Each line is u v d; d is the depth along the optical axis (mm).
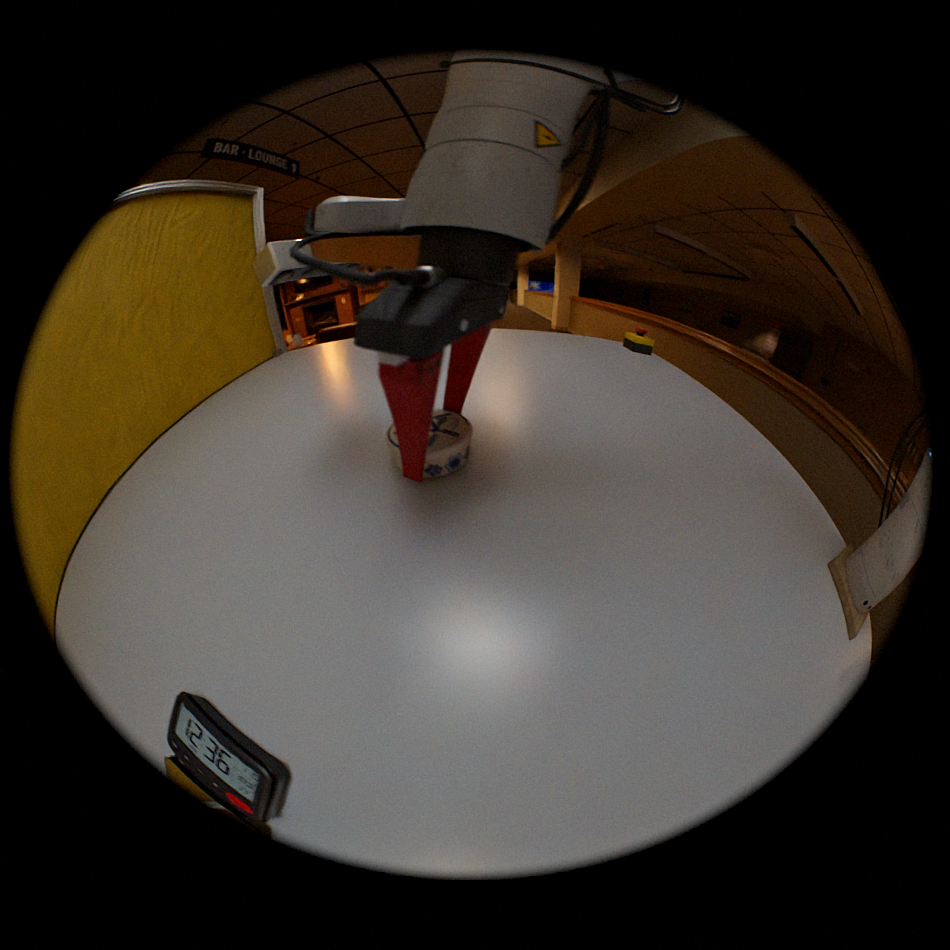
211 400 442
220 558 131
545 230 75
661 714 55
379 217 72
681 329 1531
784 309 1572
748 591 97
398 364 91
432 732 66
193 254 209
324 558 146
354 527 167
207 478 205
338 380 398
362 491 194
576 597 125
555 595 128
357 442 246
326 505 182
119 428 191
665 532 153
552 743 57
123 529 120
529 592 130
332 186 1157
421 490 195
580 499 184
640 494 184
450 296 80
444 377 372
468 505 183
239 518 165
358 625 112
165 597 87
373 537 161
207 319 376
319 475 209
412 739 61
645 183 618
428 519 174
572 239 3015
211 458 236
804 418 566
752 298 2250
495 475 206
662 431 259
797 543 108
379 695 80
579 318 4008
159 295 185
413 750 56
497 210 60
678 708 54
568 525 166
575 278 3849
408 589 133
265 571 131
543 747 56
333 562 144
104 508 133
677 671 74
